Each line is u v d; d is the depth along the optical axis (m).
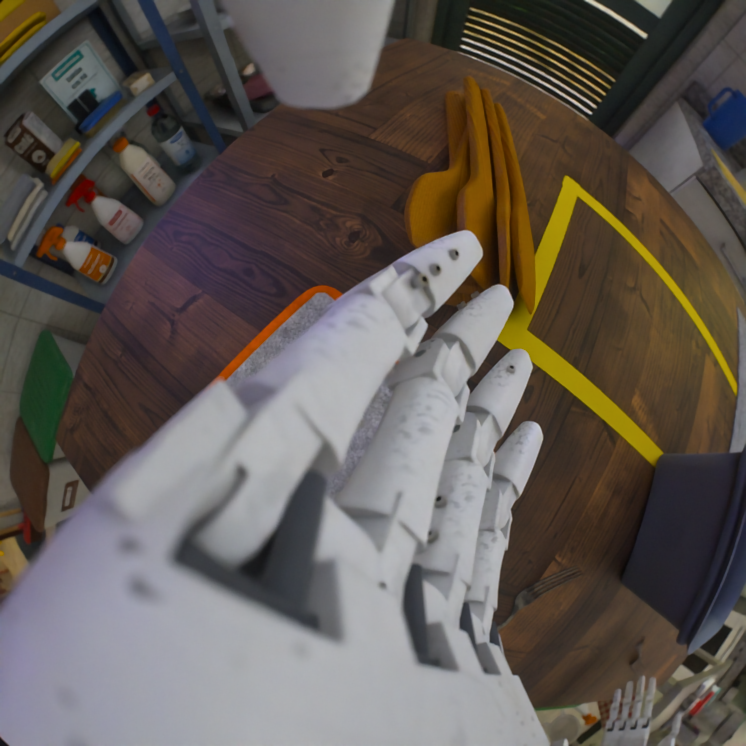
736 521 0.082
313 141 0.245
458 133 0.227
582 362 0.225
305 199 0.235
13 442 0.447
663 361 0.229
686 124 0.258
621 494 0.212
